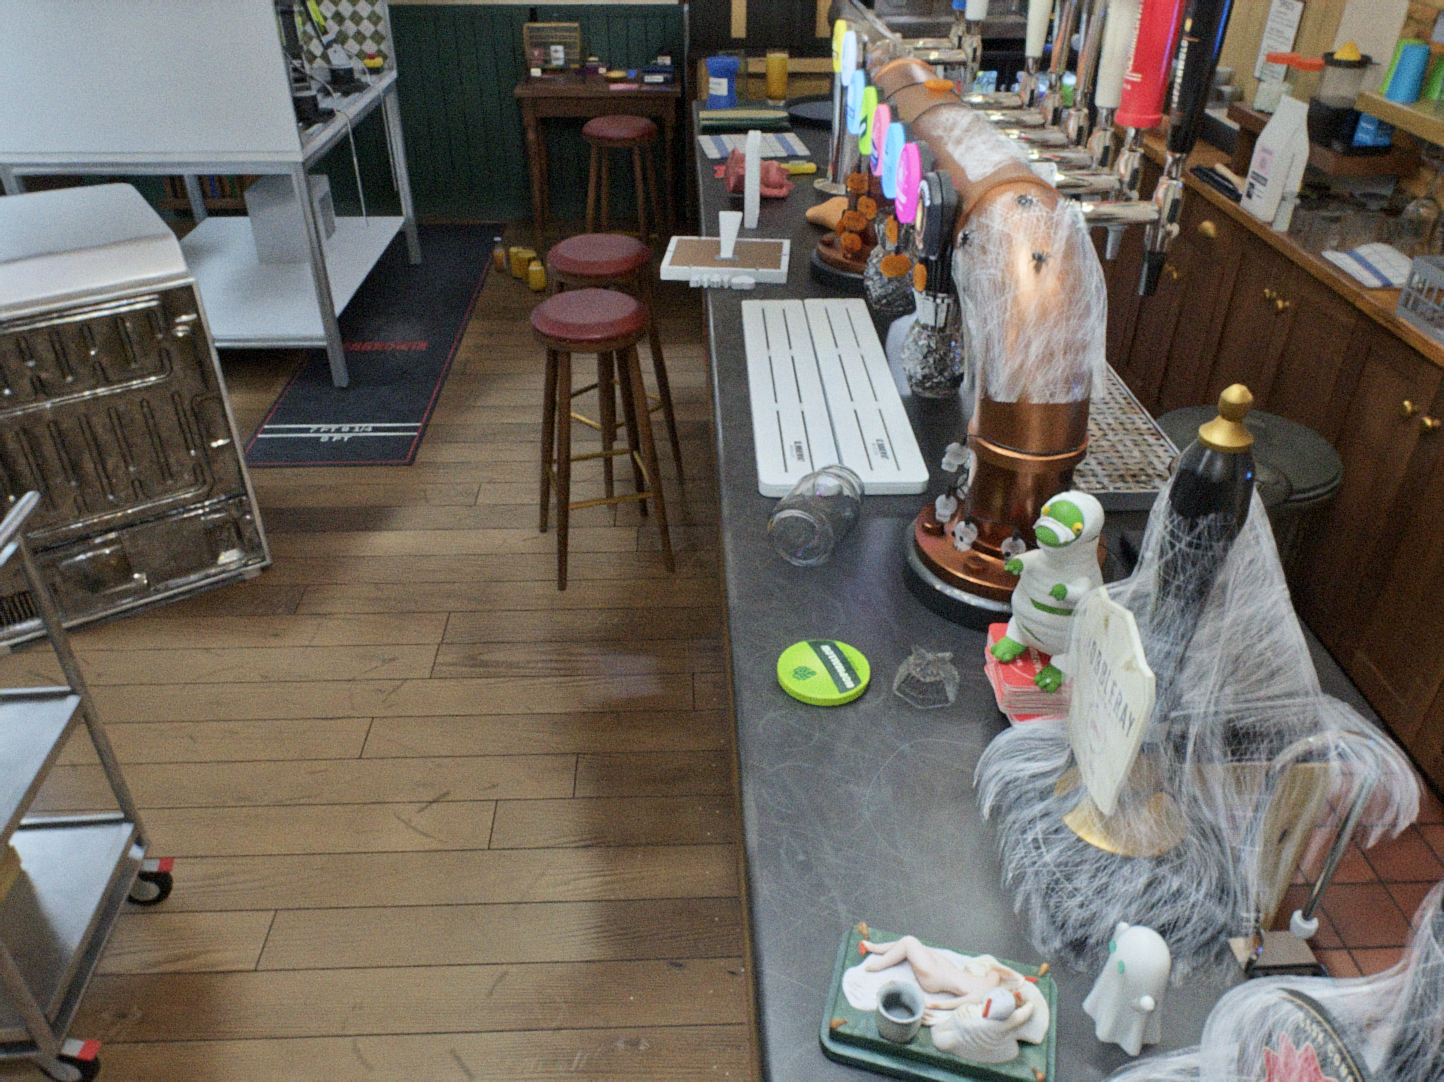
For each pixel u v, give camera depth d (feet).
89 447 8.994
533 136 17.284
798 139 9.617
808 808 3.161
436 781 8.193
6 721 6.231
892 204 6.449
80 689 6.364
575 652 9.457
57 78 11.605
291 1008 6.635
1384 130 9.122
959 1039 2.411
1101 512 3.138
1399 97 8.472
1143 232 12.501
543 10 17.766
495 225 19.204
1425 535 7.877
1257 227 9.910
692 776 8.243
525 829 7.808
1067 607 3.232
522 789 8.128
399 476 11.957
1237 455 2.324
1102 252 13.720
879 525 4.420
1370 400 8.479
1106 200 13.631
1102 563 3.885
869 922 2.836
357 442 12.573
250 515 10.048
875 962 2.631
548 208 19.232
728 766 8.330
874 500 4.581
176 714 8.794
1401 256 8.894
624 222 19.406
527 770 8.290
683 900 7.302
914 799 3.191
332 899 7.301
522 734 8.614
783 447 4.846
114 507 9.342
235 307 13.970
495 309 15.988
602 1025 6.547
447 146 18.891
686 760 8.382
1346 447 8.795
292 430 12.813
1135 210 4.099
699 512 11.358
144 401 9.079
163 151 12.033
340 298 14.238
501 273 17.240
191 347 9.068
